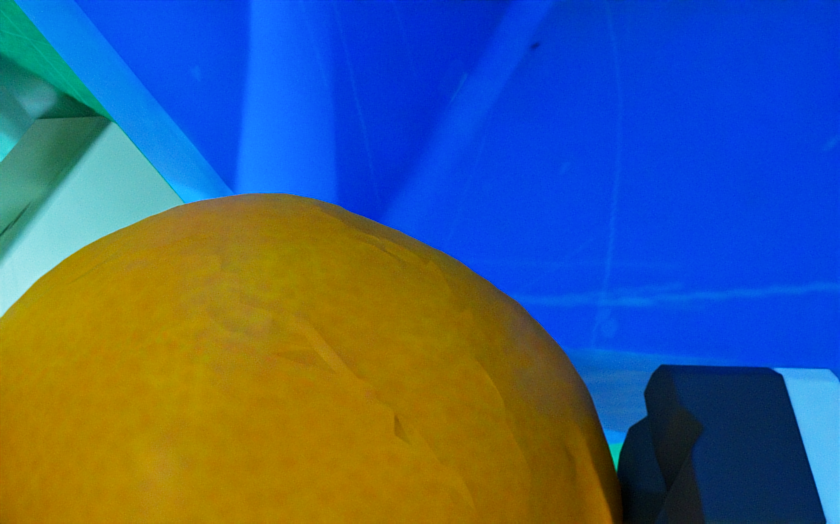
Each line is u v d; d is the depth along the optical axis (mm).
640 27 167
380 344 86
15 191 323
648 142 148
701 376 93
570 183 151
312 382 82
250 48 150
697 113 147
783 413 90
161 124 141
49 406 84
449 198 163
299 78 155
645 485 96
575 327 132
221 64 147
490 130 169
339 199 157
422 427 82
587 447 93
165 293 88
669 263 131
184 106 142
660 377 96
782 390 92
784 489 84
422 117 169
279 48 153
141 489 77
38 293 98
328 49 158
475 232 154
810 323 113
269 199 99
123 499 77
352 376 83
